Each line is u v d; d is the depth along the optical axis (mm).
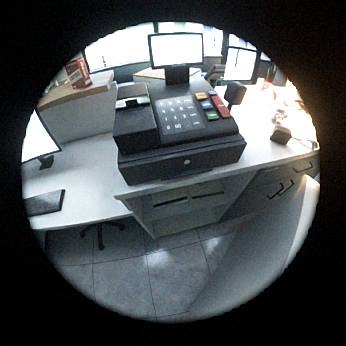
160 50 415
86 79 588
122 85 2364
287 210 514
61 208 597
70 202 619
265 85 784
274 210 656
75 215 577
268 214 706
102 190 654
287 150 518
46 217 570
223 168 476
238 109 728
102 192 647
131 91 506
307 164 612
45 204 595
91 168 748
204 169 438
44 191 664
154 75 1597
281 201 631
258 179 585
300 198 455
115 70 2345
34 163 812
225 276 707
